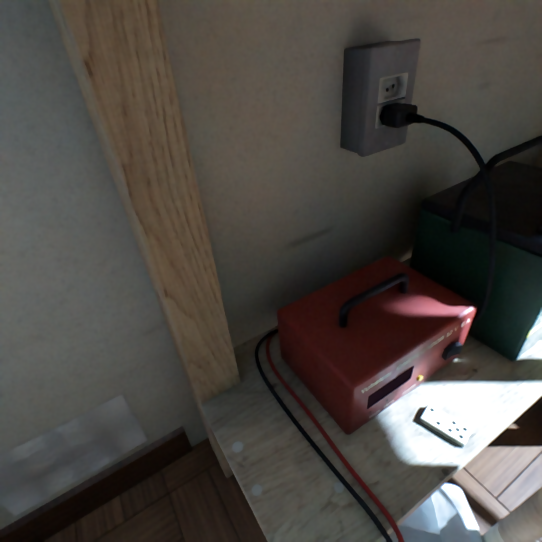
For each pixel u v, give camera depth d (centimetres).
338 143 46.2
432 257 49.1
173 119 26.1
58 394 42.1
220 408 43.4
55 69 27.6
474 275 44.5
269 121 39.5
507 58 56.1
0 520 46.8
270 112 39.0
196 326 37.3
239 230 44.5
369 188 53.7
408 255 69.2
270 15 34.1
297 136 42.4
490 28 50.8
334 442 38.7
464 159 63.4
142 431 52.9
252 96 37.0
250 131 38.8
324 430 39.5
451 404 41.0
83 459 49.3
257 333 56.2
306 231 51.0
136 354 45.4
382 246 63.0
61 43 27.1
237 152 39.2
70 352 40.2
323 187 48.6
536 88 64.6
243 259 47.2
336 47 39.4
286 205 46.6
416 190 60.2
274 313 56.1
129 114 24.4
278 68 37.1
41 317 36.5
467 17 47.5
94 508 54.6
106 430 49.1
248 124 38.3
